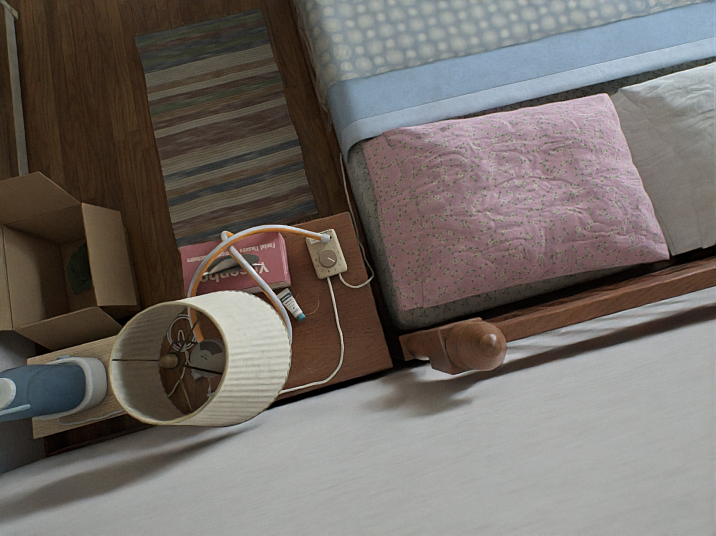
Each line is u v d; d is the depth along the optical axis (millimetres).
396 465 264
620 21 1049
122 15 1782
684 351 354
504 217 814
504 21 1036
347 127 982
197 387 1433
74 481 594
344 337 874
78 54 1733
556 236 817
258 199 1591
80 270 1404
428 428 335
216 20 1780
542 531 146
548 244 817
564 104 923
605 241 826
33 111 1667
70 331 1284
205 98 1690
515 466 210
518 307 1521
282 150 1643
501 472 207
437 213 842
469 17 1038
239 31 1769
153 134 1654
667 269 903
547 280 945
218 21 1779
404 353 869
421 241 857
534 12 1045
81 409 1139
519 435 255
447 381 557
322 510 223
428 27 1035
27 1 1789
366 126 966
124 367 494
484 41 1028
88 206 1318
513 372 485
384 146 933
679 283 469
